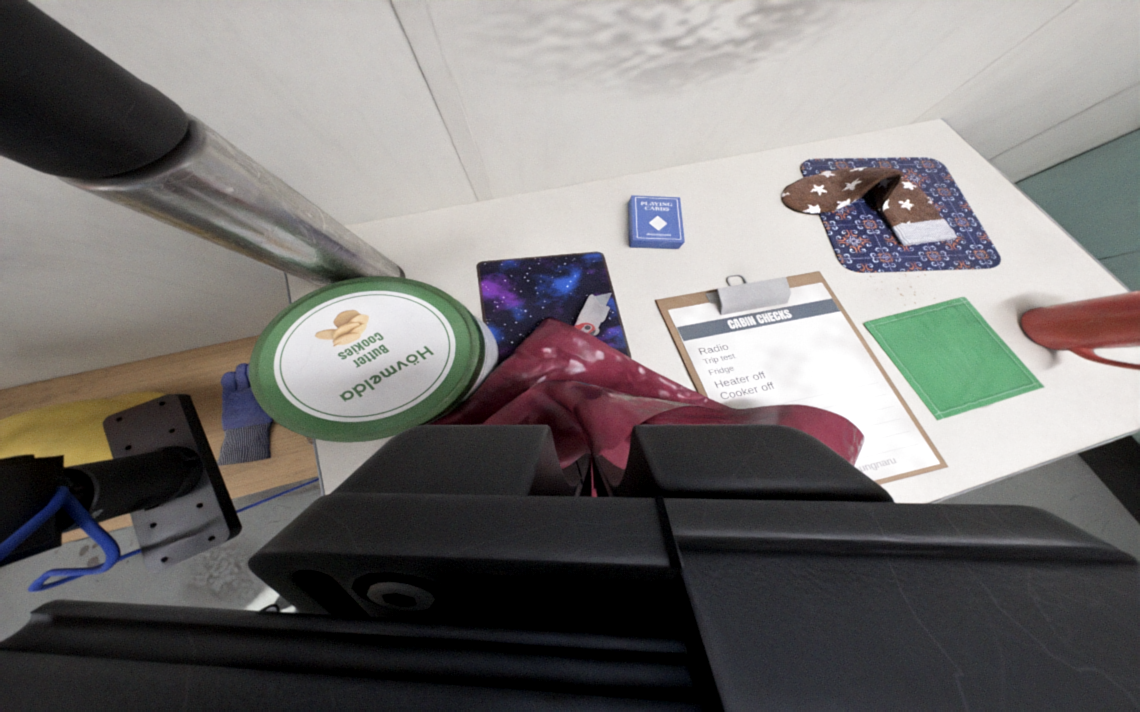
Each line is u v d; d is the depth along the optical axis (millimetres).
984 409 306
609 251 349
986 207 390
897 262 355
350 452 272
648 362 309
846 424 226
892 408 298
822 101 345
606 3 202
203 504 247
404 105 234
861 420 293
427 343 228
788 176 394
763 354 311
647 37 229
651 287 336
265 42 178
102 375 556
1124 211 741
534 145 304
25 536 151
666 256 349
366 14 177
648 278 339
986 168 412
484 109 253
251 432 525
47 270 305
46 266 300
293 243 197
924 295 345
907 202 374
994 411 306
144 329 466
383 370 221
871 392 302
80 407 455
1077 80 434
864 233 366
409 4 177
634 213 344
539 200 368
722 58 262
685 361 306
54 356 478
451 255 339
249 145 234
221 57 180
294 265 216
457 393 217
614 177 383
